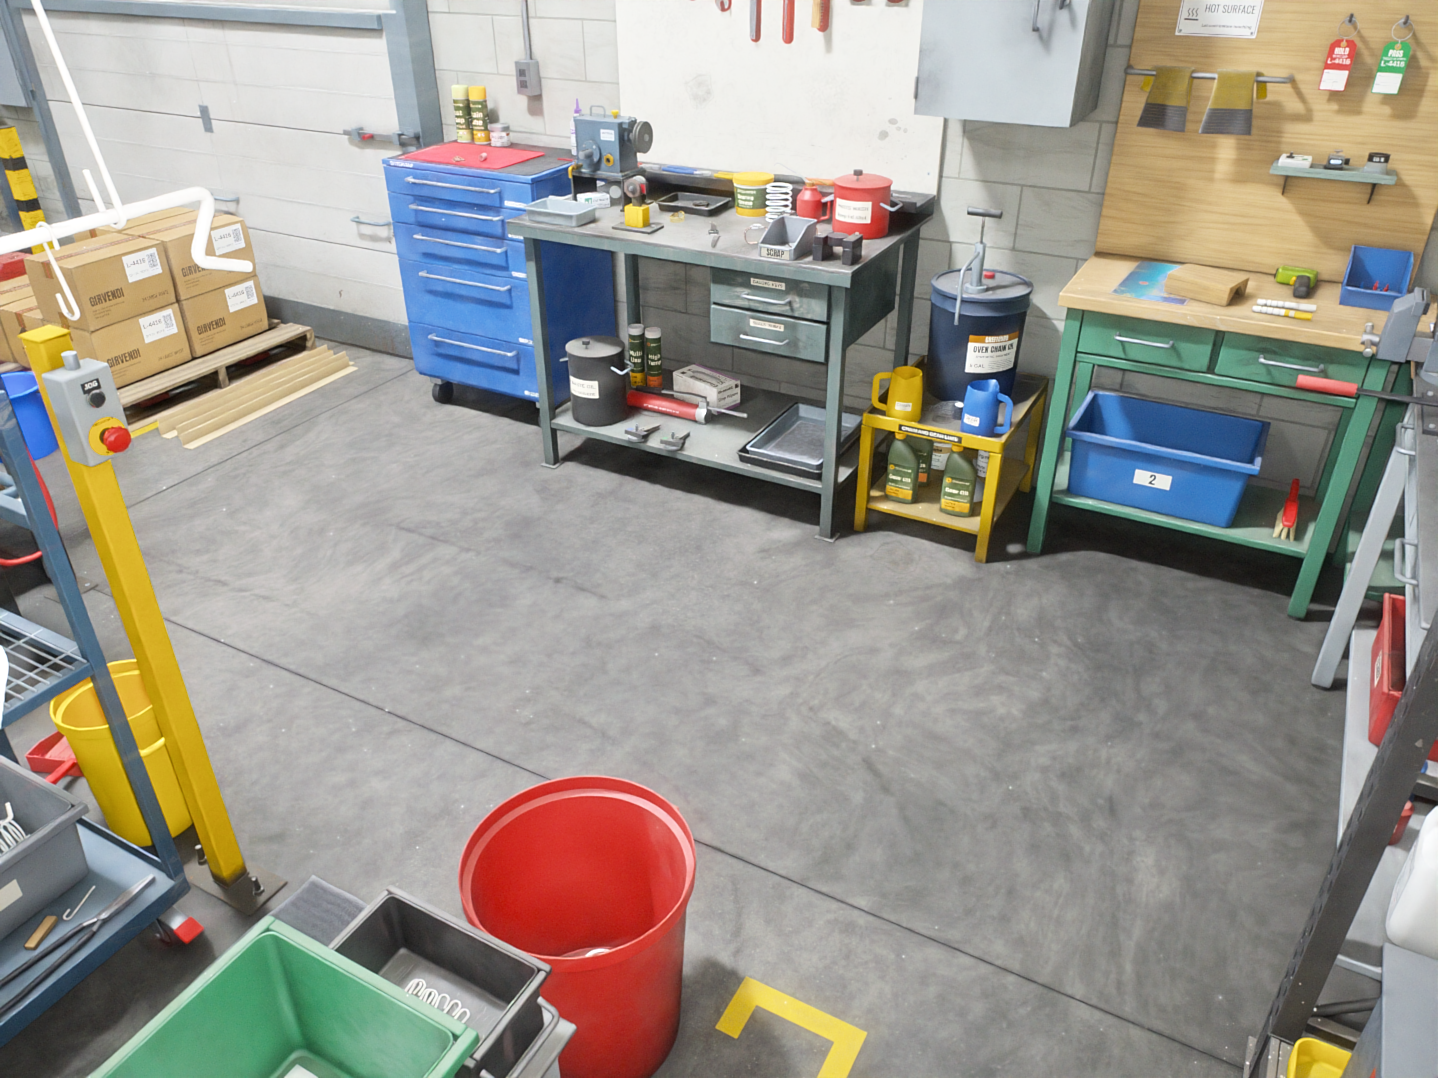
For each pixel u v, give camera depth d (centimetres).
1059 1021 198.0
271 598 320.0
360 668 290.5
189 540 349.4
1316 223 295.0
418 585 325.3
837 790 249.5
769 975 206.9
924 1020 198.4
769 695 279.3
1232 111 285.1
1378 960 185.5
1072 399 355.1
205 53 459.5
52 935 201.2
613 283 424.7
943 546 342.2
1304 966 171.6
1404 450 213.8
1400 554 180.3
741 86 359.5
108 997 204.0
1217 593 318.0
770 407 391.3
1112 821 240.4
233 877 225.2
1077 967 207.9
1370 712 238.6
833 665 289.9
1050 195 329.1
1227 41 285.8
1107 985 204.4
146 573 188.9
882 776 253.3
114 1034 197.3
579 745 263.4
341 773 255.7
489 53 404.1
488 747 263.1
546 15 385.1
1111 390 347.4
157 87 483.7
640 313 424.9
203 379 456.4
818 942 213.3
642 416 385.5
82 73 504.3
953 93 296.6
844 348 313.8
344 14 410.2
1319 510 320.0
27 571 334.0
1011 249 342.3
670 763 257.7
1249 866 229.0
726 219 344.0
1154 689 280.0
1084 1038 195.0
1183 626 303.9
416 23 405.0
